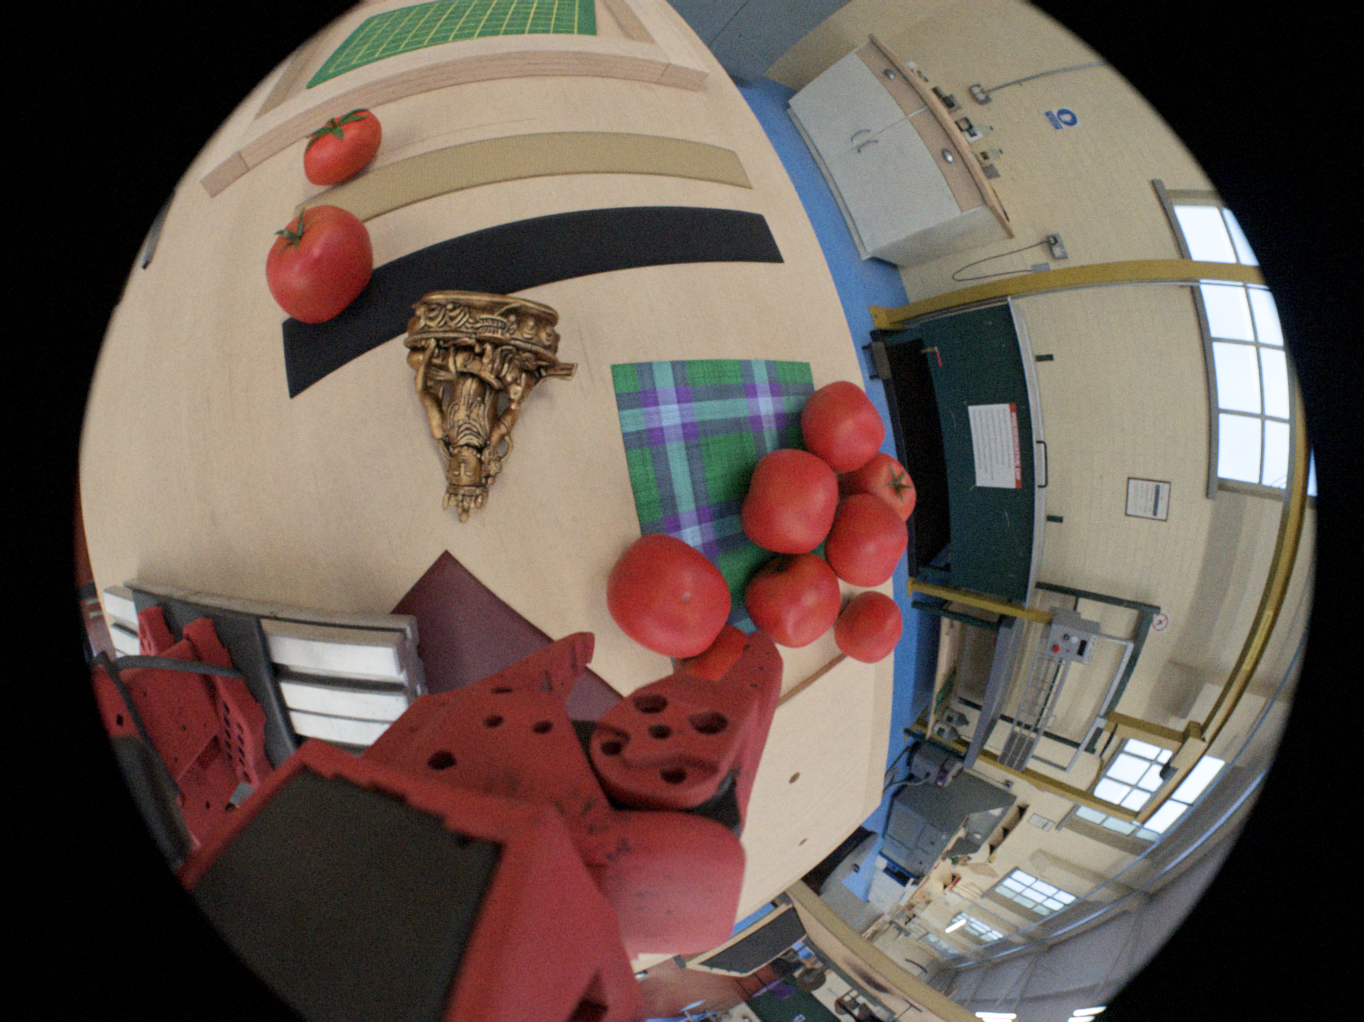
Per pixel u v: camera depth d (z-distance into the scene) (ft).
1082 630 3.089
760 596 0.663
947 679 7.070
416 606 0.460
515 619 0.549
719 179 0.601
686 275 0.621
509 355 0.391
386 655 0.339
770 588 0.655
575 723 0.176
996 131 1.738
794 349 0.778
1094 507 3.804
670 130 0.524
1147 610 2.686
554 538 0.573
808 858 1.196
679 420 0.654
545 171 0.423
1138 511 2.854
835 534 0.680
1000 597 6.415
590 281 0.533
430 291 0.390
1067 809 4.198
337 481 0.371
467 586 0.504
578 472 0.580
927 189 2.983
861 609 0.856
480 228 0.409
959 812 6.944
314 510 0.350
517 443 0.523
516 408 0.434
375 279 0.328
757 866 0.989
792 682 0.910
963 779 7.978
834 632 0.921
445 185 0.335
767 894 1.107
